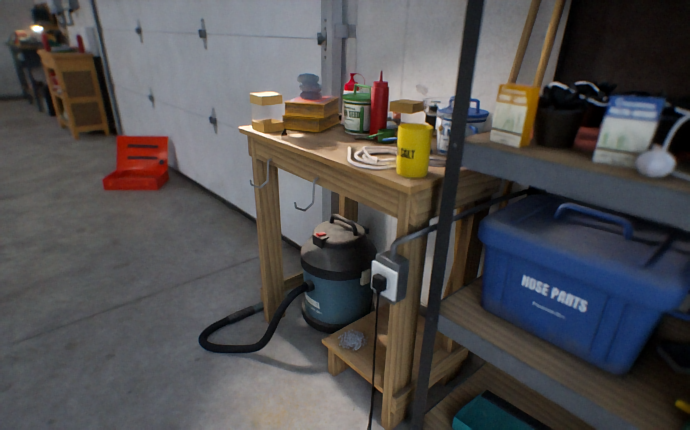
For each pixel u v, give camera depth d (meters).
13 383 1.497
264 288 1.760
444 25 1.398
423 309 1.837
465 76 0.816
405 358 1.246
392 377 1.242
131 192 3.253
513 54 1.254
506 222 0.954
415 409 1.233
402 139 0.969
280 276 1.776
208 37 2.551
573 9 1.047
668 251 0.838
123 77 4.103
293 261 2.331
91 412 1.391
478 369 1.469
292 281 1.888
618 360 0.851
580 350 0.906
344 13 1.724
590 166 0.723
